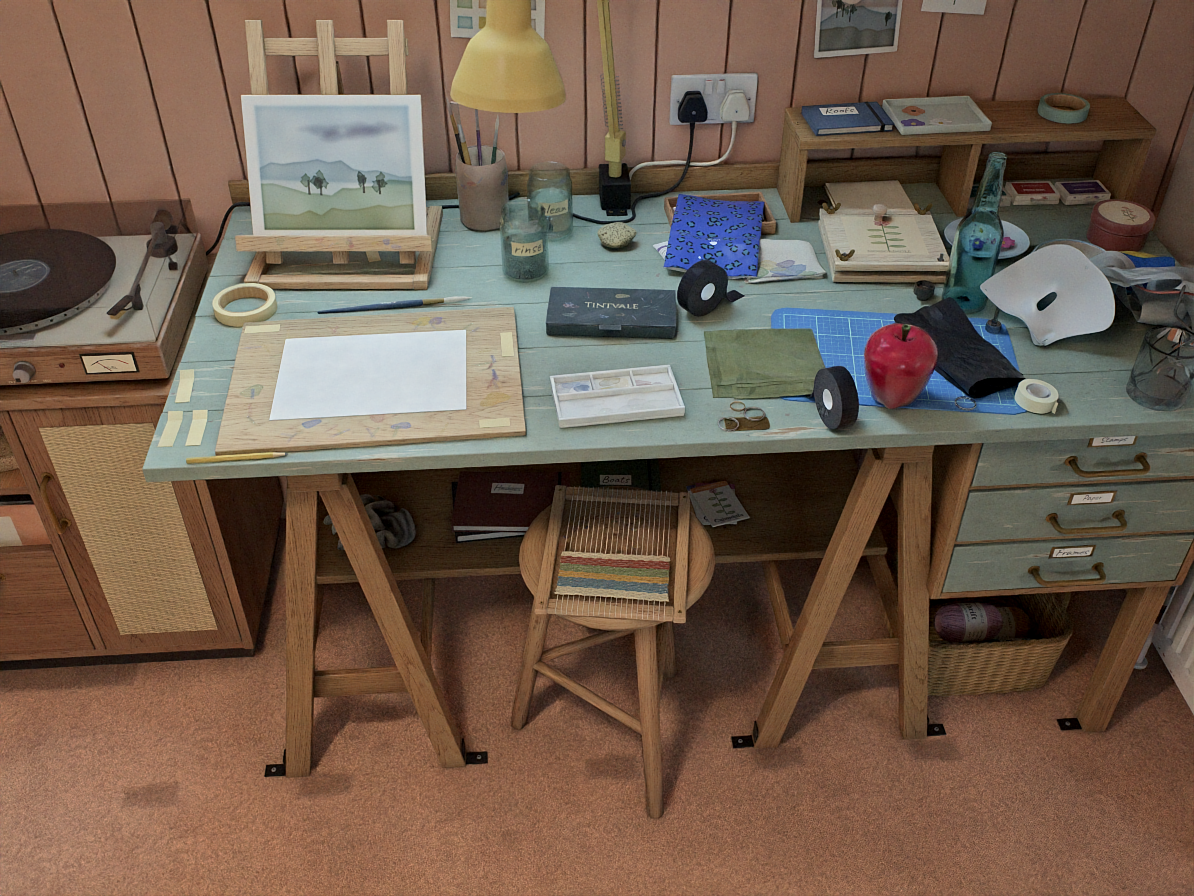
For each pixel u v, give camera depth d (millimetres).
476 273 1914
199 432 1595
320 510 2263
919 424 1610
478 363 1704
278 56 1946
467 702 2222
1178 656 2088
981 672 2182
